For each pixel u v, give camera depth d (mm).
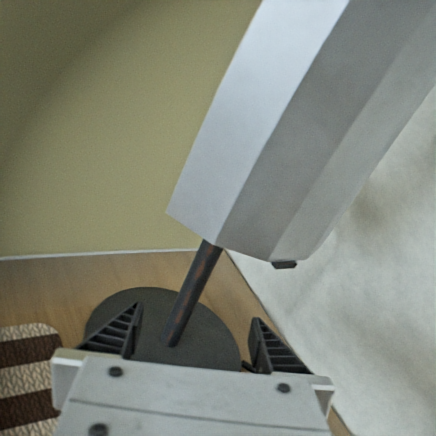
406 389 371
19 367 262
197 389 161
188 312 313
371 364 393
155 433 131
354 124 183
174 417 142
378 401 392
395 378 377
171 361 328
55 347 291
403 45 160
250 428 149
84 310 333
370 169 227
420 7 149
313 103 171
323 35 152
